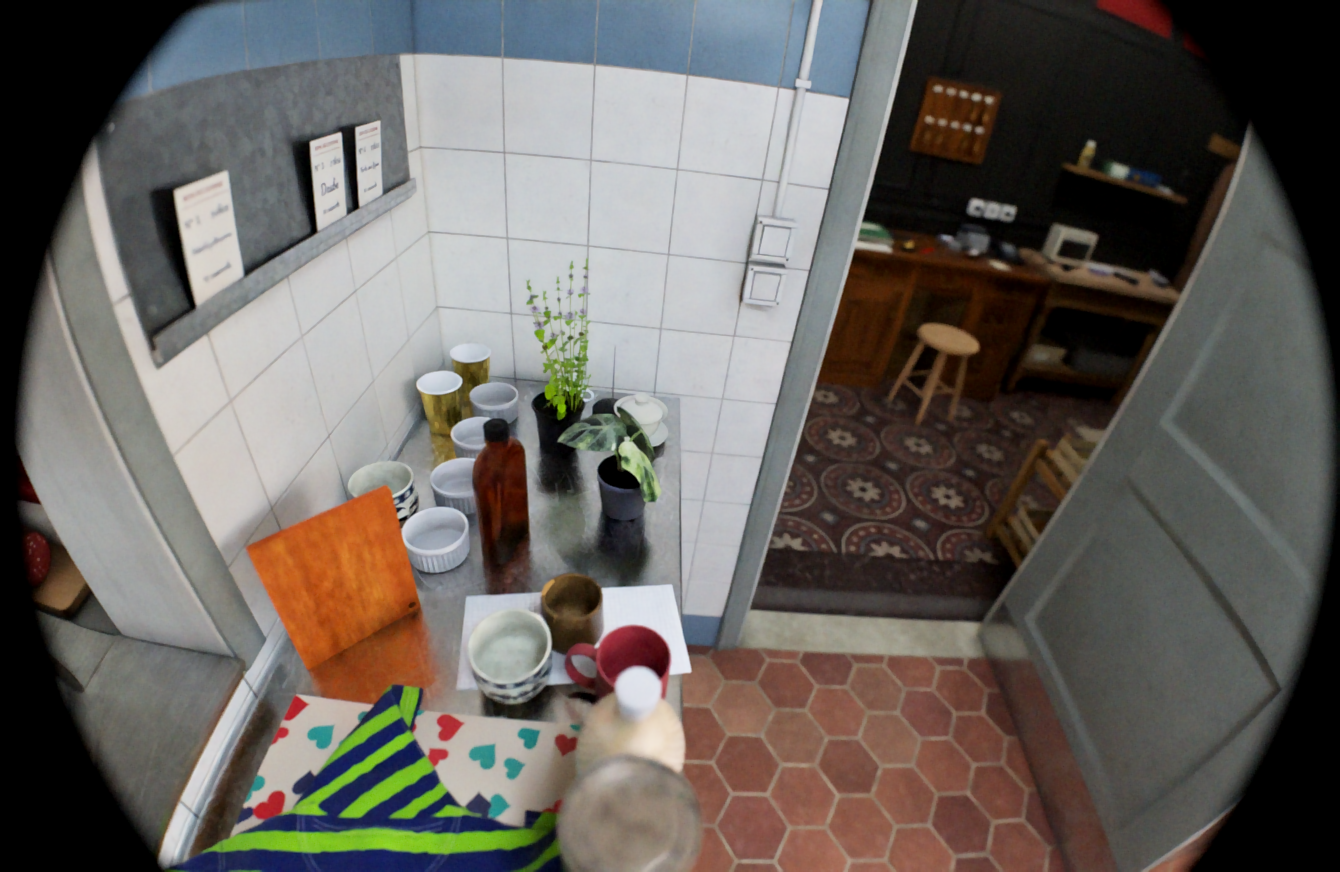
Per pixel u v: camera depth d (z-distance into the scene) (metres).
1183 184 3.046
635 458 0.820
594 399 1.190
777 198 0.992
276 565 0.550
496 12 0.825
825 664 1.779
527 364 1.199
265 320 0.595
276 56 0.532
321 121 0.636
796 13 0.829
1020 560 2.117
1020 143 2.981
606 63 0.874
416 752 0.578
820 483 2.525
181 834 0.467
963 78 2.799
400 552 0.669
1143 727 1.170
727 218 1.023
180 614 0.535
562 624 0.647
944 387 3.077
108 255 0.373
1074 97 2.816
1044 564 1.623
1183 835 0.967
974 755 1.566
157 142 0.396
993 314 3.048
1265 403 0.965
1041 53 2.697
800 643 1.833
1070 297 3.078
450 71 0.874
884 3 0.808
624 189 0.993
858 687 1.723
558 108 0.913
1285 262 0.909
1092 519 1.447
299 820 0.497
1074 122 2.895
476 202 1.003
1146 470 1.277
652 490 0.832
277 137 0.560
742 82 0.892
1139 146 2.941
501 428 0.713
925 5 2.601
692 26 0.843
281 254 0.591
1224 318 1.079
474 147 0.947
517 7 0.822
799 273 1.083
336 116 0.667
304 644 0.621
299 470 0.693
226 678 0.553
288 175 0.592
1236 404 1.039
